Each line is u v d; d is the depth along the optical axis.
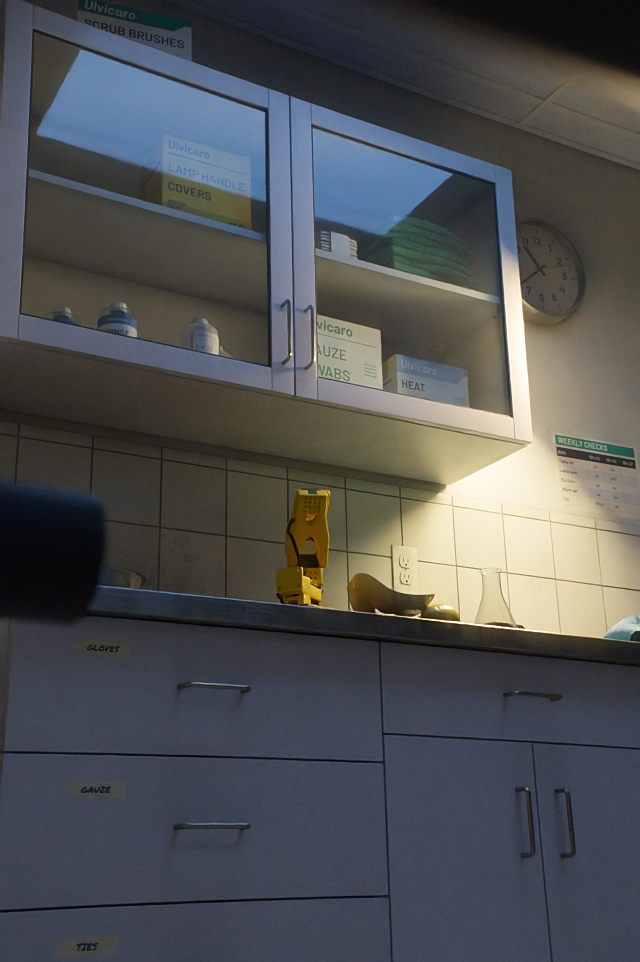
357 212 2.607
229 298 2.370
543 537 3.017
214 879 1.710
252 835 1.756
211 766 1.756
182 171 2.405
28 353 2.161
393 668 1.962
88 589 0.190
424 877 1.877
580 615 3.001
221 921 1.698
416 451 2.686
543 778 2.047
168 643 1.778
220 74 2.519
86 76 2.358
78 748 1.668
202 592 2.499
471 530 2.908
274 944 1.726
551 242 3.290
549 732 2.083
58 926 1.589
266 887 1.744
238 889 1.723
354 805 1.853
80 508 0.191
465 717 2.005
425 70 3.198
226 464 2.622
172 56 2.470
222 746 1.773
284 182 2.520
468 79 3.228
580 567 3.050
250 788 1.776
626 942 2.032
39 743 1.644
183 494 2.544
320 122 2.620
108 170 2.318
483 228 2.787
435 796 1.930
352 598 2.153
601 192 3.538
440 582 2.815
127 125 2.372
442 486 2.914
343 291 2.522
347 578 2.691
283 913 1.746
